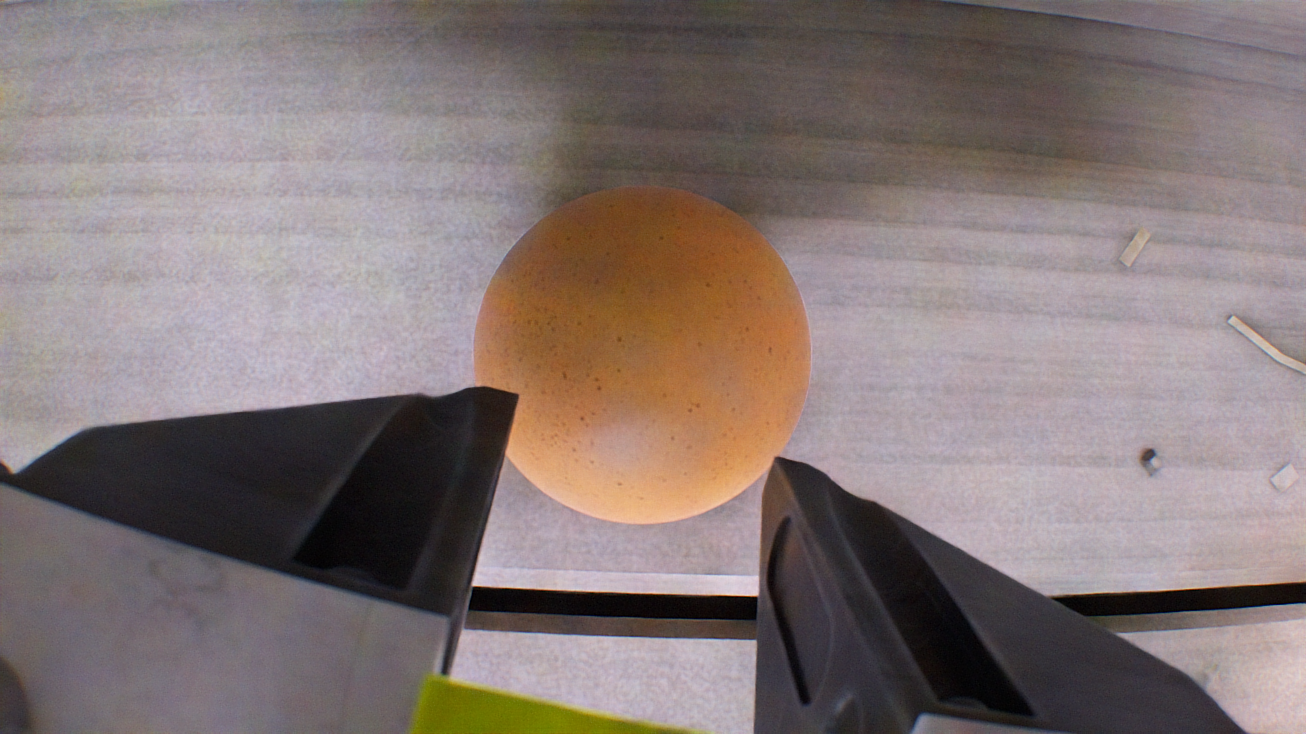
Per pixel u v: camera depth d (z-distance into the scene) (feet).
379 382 0.586
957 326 0.608
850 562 0.317
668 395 0.414
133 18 0.628
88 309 0.586
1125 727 0.242
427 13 0.635
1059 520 0.587
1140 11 0.630
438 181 0.612
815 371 0.599
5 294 0.585
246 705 0.166
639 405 0.414
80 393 0.576
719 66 0.636
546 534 0.573
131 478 0.234
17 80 0.616
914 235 0.619
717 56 0.637
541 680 0.559
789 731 0.304
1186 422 0.603
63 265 0.591
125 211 0.600
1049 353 0.608
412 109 0.621
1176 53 0.657
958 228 0.621
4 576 0.171
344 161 0.613
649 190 0.468
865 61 0.641
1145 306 0.617
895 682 0.242
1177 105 0.648
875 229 0.618
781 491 0.390
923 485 0.588
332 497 0.261
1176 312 0.617
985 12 0.654
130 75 0.619
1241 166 0.642
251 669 0.175
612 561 0.572
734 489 0.468
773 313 0.441
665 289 0.416
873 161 0.627
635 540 0.575
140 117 0.614
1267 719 0.568
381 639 0.194
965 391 0.601
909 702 0.233
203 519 0.226
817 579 0.318
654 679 0.561
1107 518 0.589
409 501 0.311
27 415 0.571
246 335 0.588
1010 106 0.640
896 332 0.606
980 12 0.654
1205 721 0.253
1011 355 0.606
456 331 0.594
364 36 0.630
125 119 0.613
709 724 0.558
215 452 0.266
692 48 0.638
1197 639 0.578
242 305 0.592
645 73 0.633
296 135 0.615
